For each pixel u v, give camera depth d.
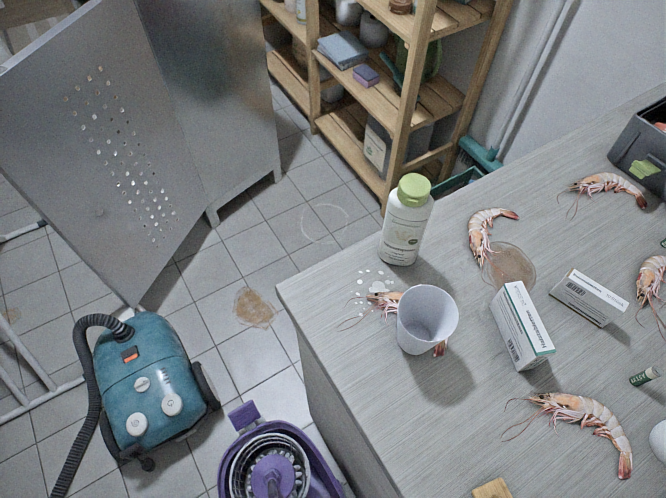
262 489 1.096
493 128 1.554
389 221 0.600
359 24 1.826
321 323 0.629
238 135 1.558
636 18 1.007
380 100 1.553
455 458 0.533
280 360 1.489
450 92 1.584
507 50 1.355
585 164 0.813
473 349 0.610
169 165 1.354
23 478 1.282
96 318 1.232
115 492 1.265
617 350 0.612
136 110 1.142
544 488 0.516
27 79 0.838
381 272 0.677
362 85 1.599
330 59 1.659
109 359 1.258
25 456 1.314
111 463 1.307
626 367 0.599
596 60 1.130
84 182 1.054
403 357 0.602
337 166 1.996
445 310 0.558
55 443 1.335
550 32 1.153
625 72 1.081
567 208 0.754
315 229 1.797
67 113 0.947
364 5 1.284
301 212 1.845
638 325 0.634
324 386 0.771
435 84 1.608
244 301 1.610
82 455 1.318
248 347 1.513
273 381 1.449
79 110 0.974
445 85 1.606
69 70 0.918
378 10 1.254
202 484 1.279
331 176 1.961
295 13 1.863
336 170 1.982
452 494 0.511
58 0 2.765
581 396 0.564
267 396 1.421
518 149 1.496
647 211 0.752
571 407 0.554
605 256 0.699
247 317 1.574
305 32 1.787
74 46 0.911
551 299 0.655
